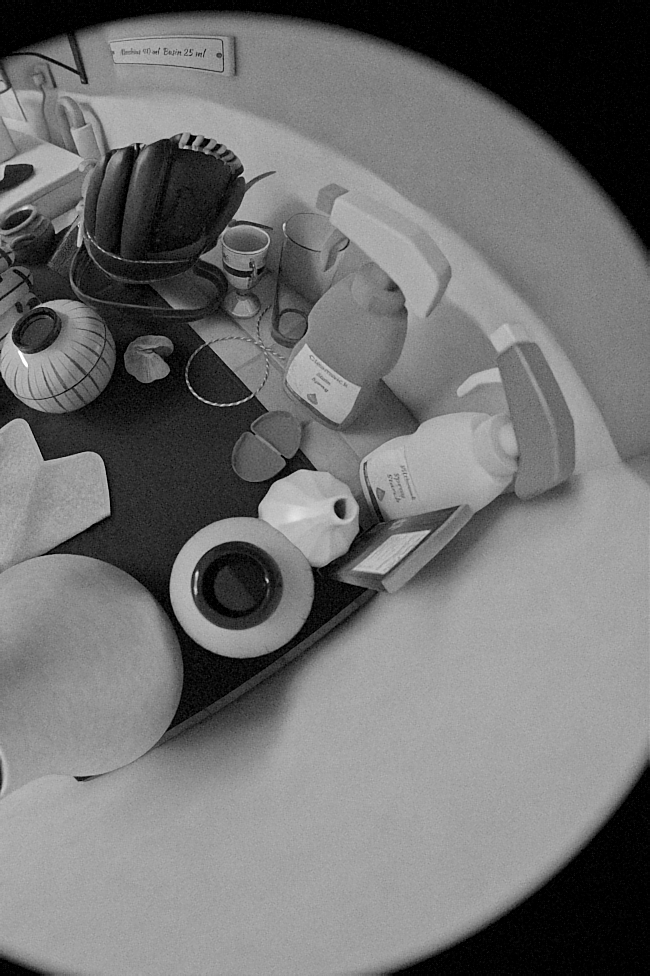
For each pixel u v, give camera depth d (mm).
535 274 140
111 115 320
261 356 396
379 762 143
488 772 88
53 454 388
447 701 148
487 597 200
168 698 247
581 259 96
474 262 180
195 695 349
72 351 288
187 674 353
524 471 153
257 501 374
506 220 127
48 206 428
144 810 224
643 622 67
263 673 352
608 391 136
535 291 150
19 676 162
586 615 107
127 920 94
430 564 326
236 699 360
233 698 349
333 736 193
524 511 247
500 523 271
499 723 107
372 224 145
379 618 309
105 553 371
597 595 108
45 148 409
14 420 394
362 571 244
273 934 64
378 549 263
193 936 74
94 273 421
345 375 278
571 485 203
